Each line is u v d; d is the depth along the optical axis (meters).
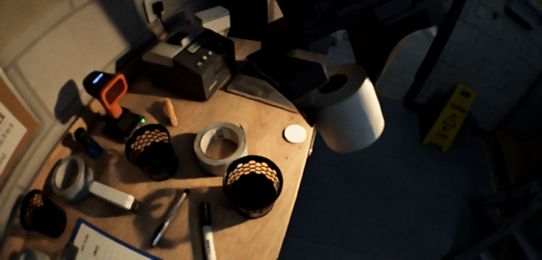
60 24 0.342
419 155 1.535
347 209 1.295
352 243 1.160
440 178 1.400
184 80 0.547
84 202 0.395
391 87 2.032
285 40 0.162
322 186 1.395
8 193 0.277
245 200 0.420
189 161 0.476
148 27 0.654
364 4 0.085
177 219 0.395
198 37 0.563
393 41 0.134
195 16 0.646
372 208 1.291
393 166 1.479
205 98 0.572
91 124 0.519
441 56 1.348
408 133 1.672
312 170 1.467
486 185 1.320
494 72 1.167
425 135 1.662
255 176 0.435
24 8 0.232
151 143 0.460
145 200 0.414
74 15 0.371
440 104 1.530
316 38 0.095
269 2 0.384
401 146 1.590
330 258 1.112
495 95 1.294
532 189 0.588
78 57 0.431
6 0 0.181
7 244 0.244
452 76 1.417
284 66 0.116
